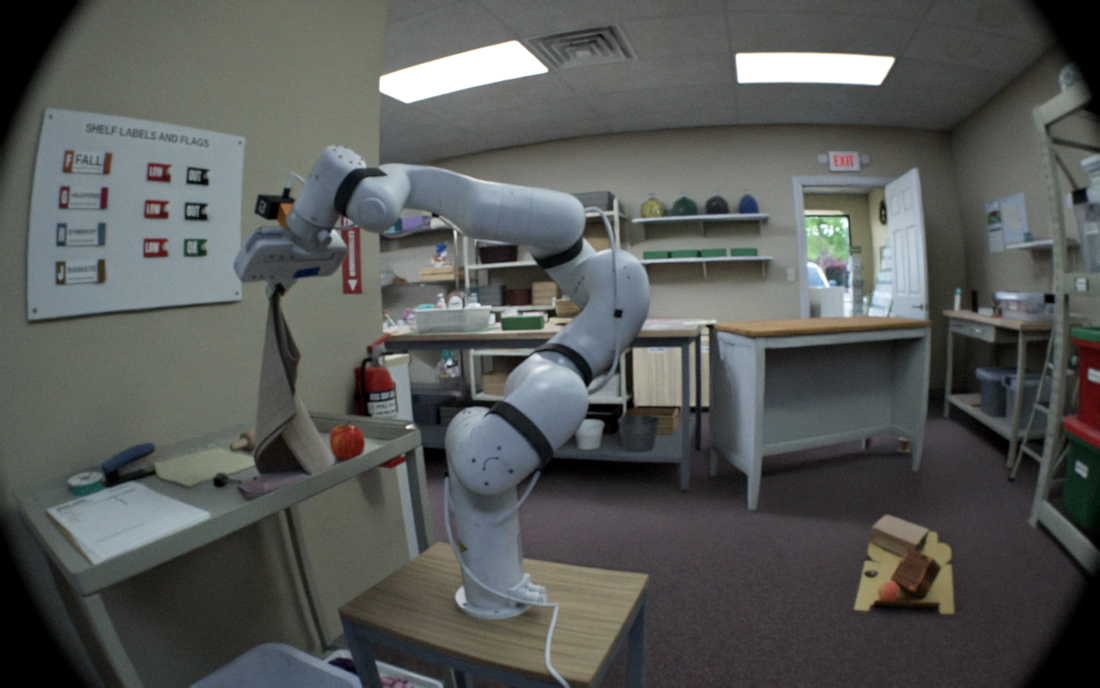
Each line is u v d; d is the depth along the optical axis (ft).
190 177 3.224
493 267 17.334
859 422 9.437
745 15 8.167
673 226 16.540
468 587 2.478
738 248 15.142
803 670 4.093
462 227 2.535
